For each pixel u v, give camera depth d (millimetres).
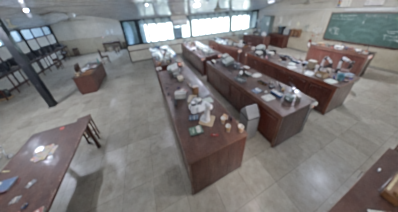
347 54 6004
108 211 2340
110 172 2916
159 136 3684
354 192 1607
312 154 3021
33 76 4587
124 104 5068
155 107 4808
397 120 3722
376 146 3103
